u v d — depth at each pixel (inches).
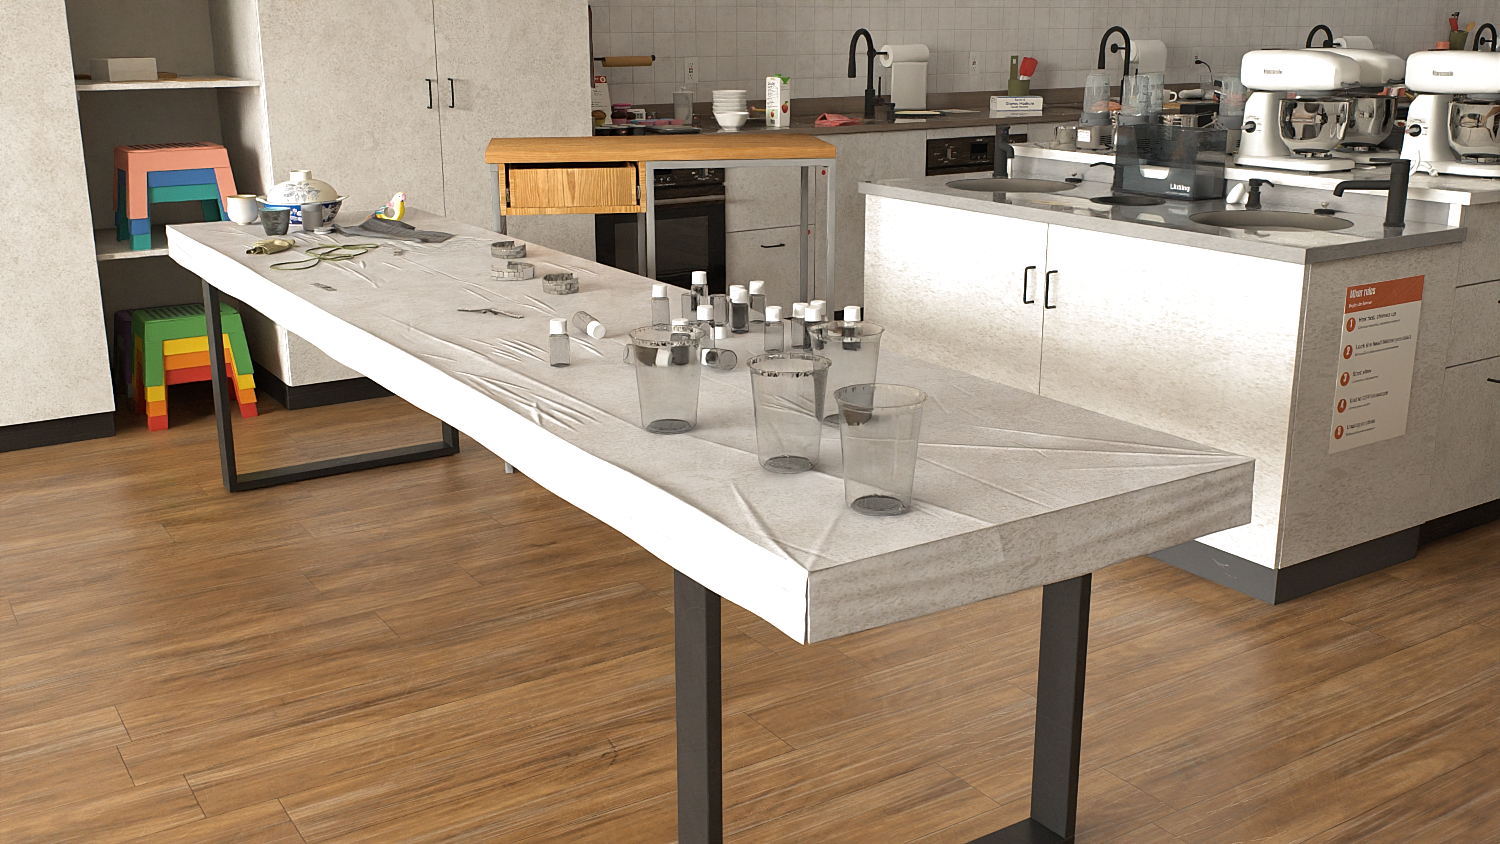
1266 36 333.08
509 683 119.56
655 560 146.53
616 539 152.45
